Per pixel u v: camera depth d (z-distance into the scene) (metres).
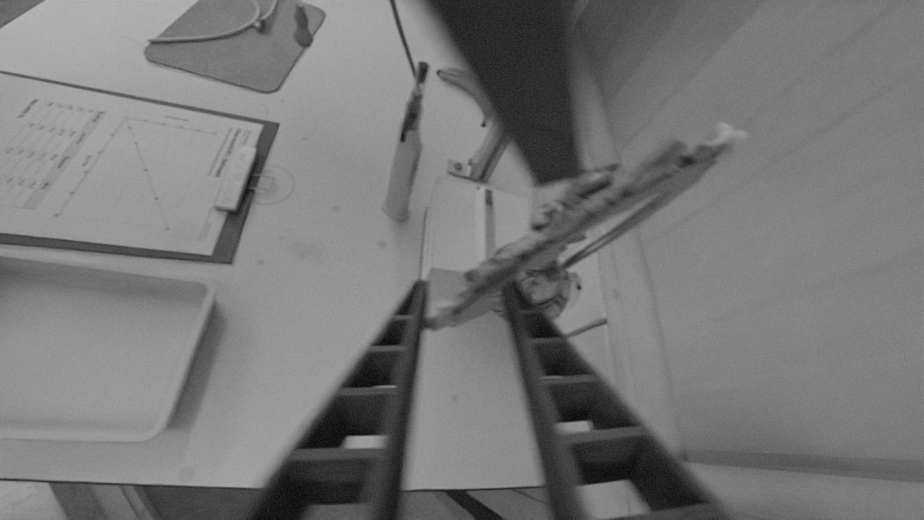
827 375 0.154
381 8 0.638
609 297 0.263
